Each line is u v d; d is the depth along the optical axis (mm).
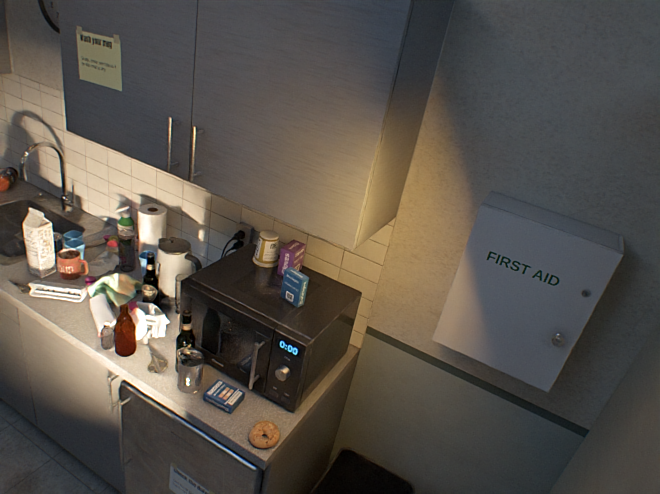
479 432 1685
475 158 1365
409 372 1740
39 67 2136
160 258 1753
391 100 1107
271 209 1359
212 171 1415
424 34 1134
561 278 1219
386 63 1061
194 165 1441
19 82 2229
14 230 2324
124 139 1548
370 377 1836
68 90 1597
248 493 1399
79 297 1748
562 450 1553
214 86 1305
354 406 1930
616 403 1338
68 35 1507
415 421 1806
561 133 1238
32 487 2006
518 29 1202
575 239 1170
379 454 1957
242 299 1457
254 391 1515
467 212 1432
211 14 1230
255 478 1363
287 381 1415
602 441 1316
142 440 1593
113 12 1385
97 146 2116
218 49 1257
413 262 1577
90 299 1705
